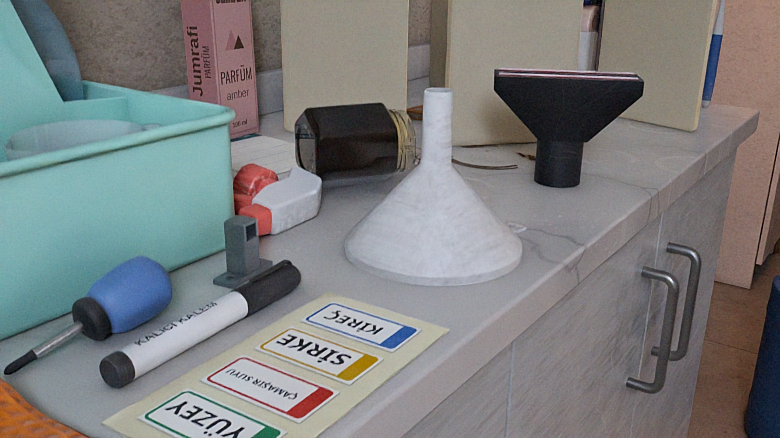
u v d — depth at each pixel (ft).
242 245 1.574
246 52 2.691
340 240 1.826
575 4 2.597
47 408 1.162
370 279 1.619
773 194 7.940
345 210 2.028
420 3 3.955
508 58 2.608
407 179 1.712
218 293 1.545
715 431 5.896
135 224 1.522
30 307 1.371
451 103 1.654
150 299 1.364
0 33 1.603
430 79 3.765
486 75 2.611
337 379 1.235
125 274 1.358
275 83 3.119
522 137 2.719
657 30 2.947
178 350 1.293
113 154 1.446
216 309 1.371
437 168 1.681
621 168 2.444
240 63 2.675
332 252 1.755
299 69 2.753
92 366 1.277
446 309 1.492
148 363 1.239
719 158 2.855
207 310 1.360
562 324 1.994
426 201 1.655
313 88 2.763
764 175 7.935
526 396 1.886
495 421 1.754
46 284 1.387
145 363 1.234
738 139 3.081
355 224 1.930
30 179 1.320
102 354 1.314
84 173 1.404
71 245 1.413
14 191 1.300
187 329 1.310
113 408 1.164
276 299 1.506
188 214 1.630
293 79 2.772
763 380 5.570
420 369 1.282
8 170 1.269
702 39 2.815
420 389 1.274
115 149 1.438
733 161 3.439
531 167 2.440
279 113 3.137
